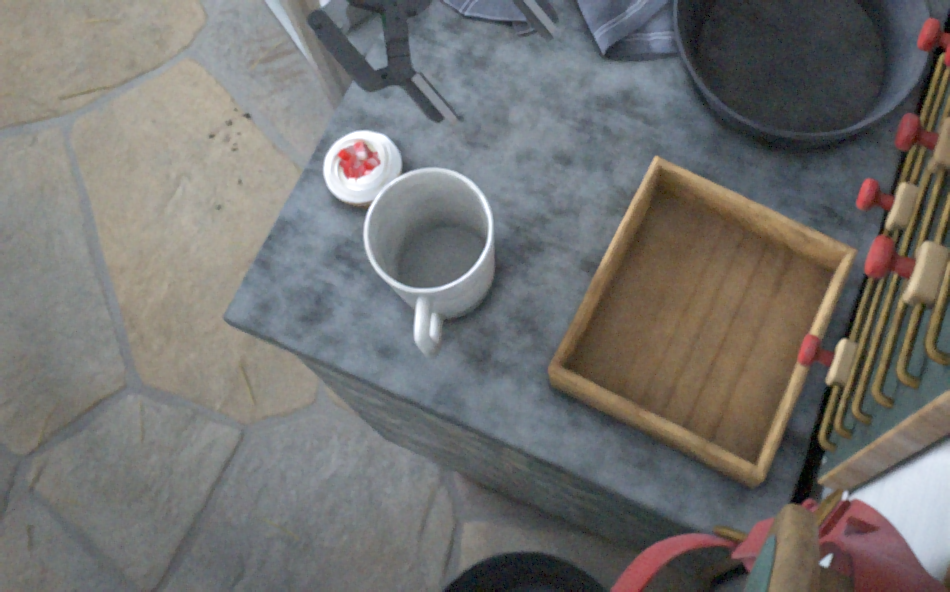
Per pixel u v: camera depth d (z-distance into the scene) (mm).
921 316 615
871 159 1138
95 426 1793
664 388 1037
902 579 346
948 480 573
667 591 1701
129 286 1884
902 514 646
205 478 1761
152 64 2050
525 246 1099
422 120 1152
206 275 1892
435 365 1052
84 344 1845
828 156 1139
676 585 1705
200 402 1809
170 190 1953
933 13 1206
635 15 1197
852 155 1140
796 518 334
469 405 1038
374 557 1717
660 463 1018
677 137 1146
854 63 1176
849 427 781
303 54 1905
